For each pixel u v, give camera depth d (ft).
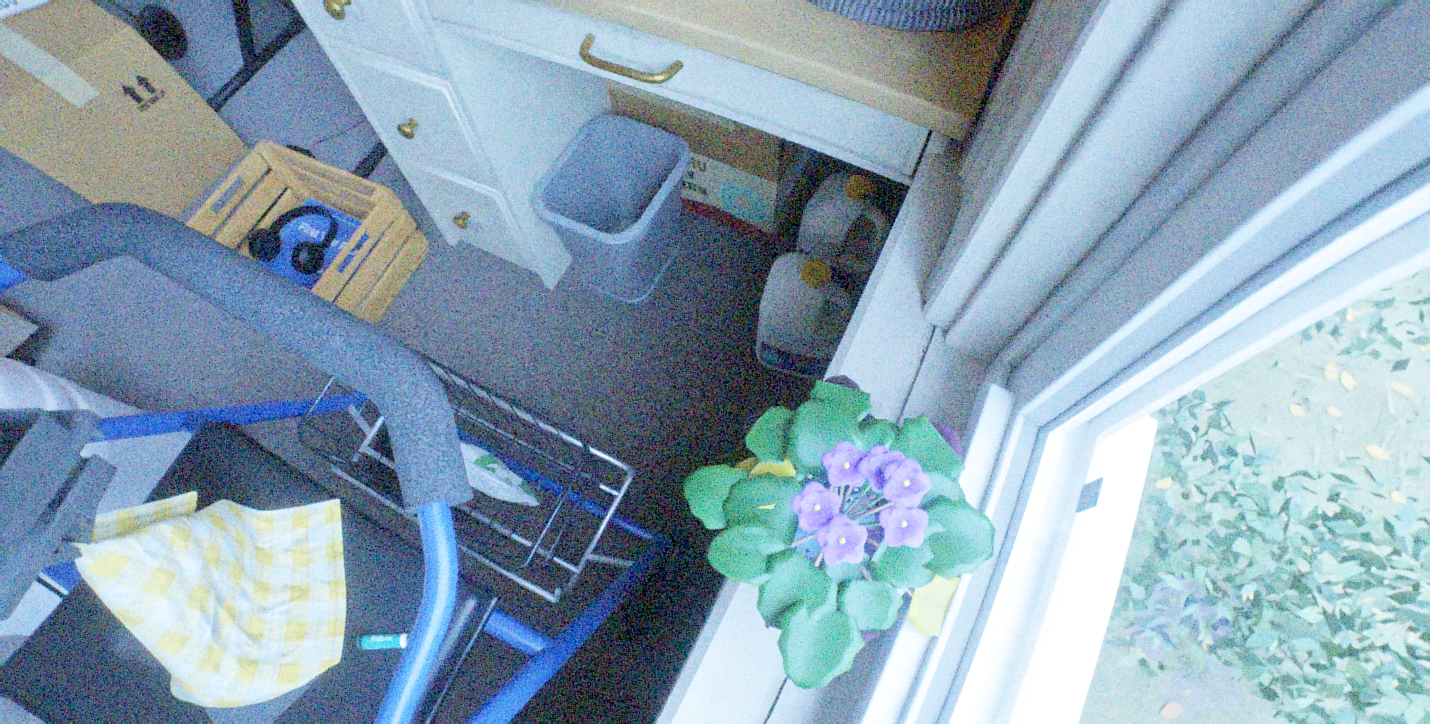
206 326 4.048
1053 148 0.954
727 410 3.835
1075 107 0.873
